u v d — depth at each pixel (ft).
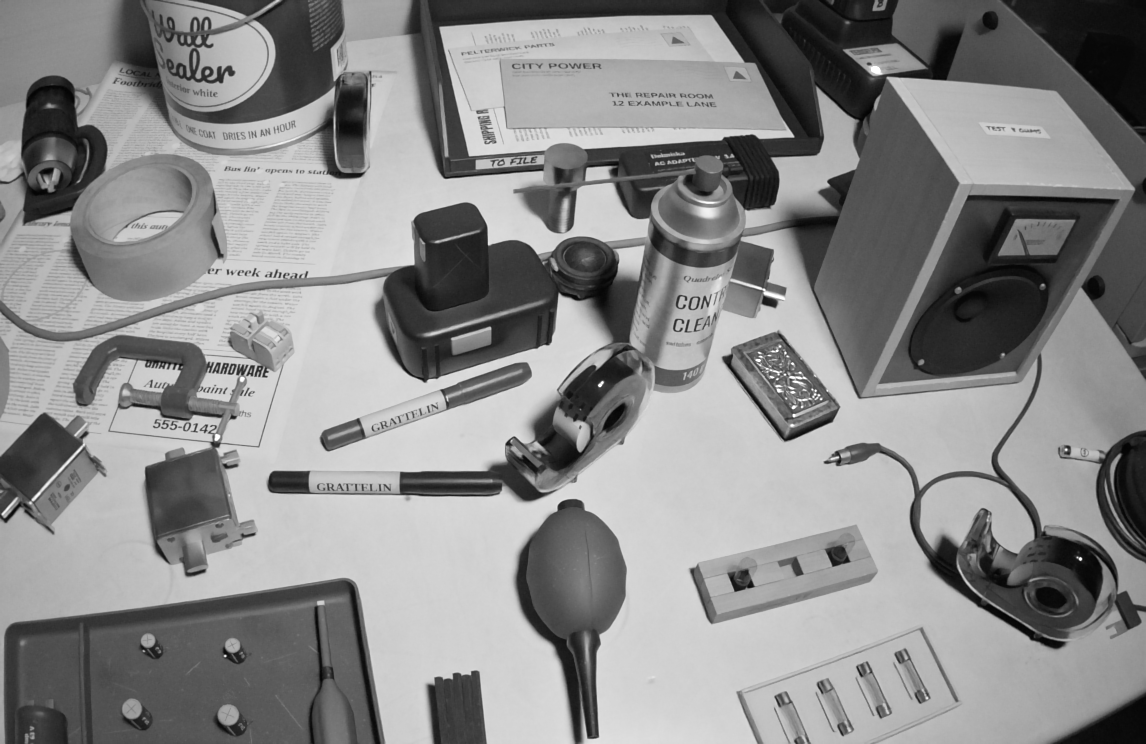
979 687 1.487
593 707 1.359
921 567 1.647
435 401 1.780
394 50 2.679
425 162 2.321
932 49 3.405
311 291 2.001
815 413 1.799
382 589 1.556
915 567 1.646
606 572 1.451
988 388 1.952
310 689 1.416
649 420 1.834
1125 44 3.082
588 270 1.985
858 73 2.523
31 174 1.987
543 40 2.695
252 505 1.641
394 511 1.659
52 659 1.386
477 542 1.630
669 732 1.423
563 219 2.140
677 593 1.590
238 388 1.772
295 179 2.250
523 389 1.863
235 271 2.027
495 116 2.426
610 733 1.417
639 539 1.657
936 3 3.222
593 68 2.591
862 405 1.895
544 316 1.860
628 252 2.148
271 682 1.417
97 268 1.875
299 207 2.181
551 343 1.948
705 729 1.428
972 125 1.564
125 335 1.844
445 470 1.725
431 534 1.634
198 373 1.783
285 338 1.826
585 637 1.419
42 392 1.764
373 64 2.621
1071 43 3.131
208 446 1.716
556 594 1.432
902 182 1.636
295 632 1.479
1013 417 1.902
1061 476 1.803
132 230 2.100
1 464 1.527
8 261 2.011
